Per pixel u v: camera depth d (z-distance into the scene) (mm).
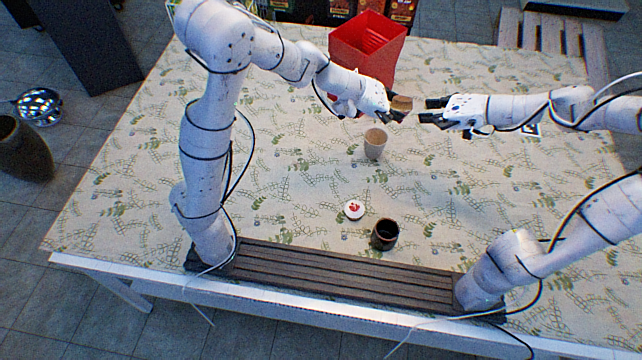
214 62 530
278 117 1443
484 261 836
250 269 1051
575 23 3009
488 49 1703
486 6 3391
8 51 2951
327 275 1043
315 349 1723
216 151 671
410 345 1737
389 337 1541
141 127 1406
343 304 1040
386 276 1043
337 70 870
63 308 1814
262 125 1418
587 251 669
